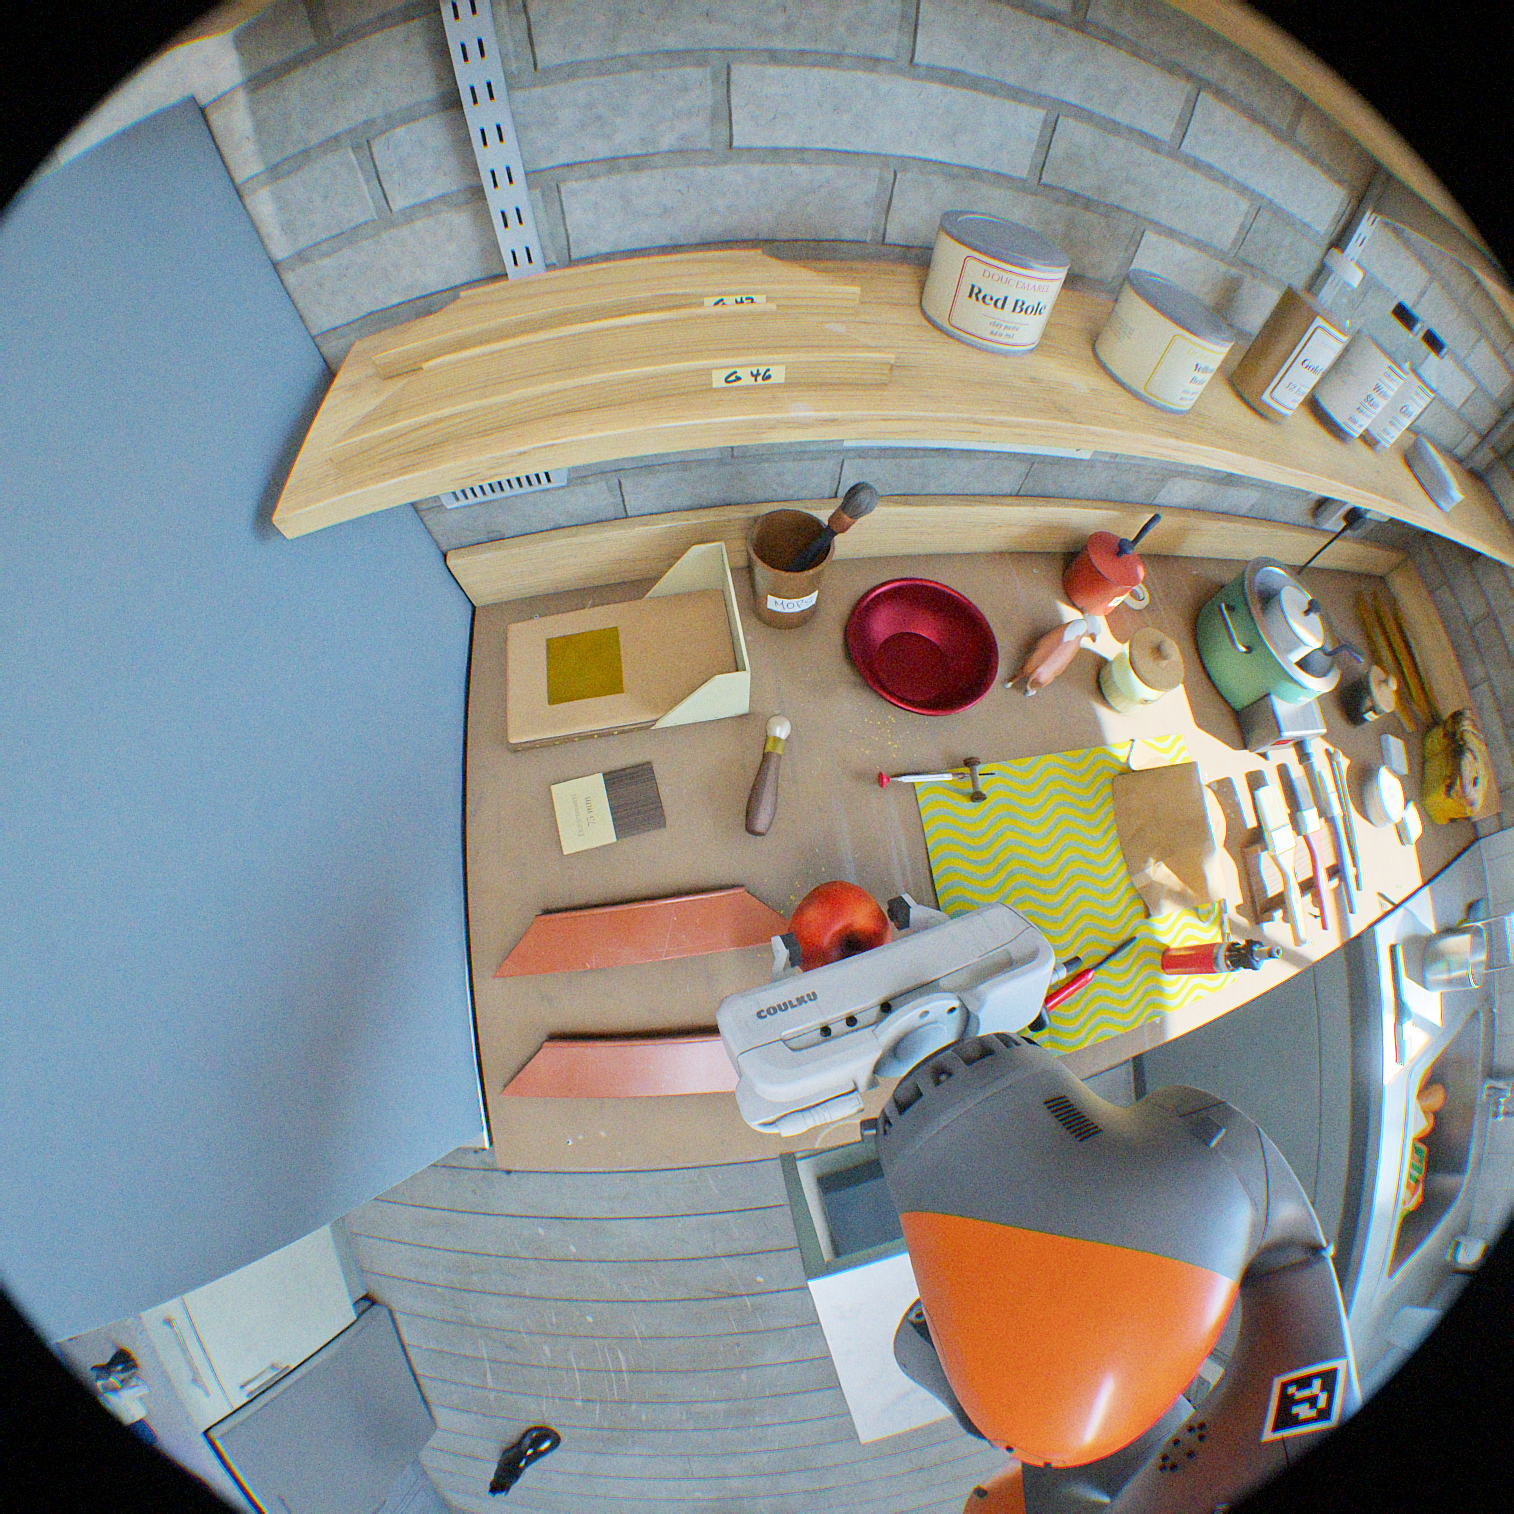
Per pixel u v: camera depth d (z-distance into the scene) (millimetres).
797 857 552
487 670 622
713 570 599
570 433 250
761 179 263
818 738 592
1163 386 255
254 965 238
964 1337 123
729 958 521
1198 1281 94
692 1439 858
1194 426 270
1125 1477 122
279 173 165
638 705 579
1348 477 276
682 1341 1003
